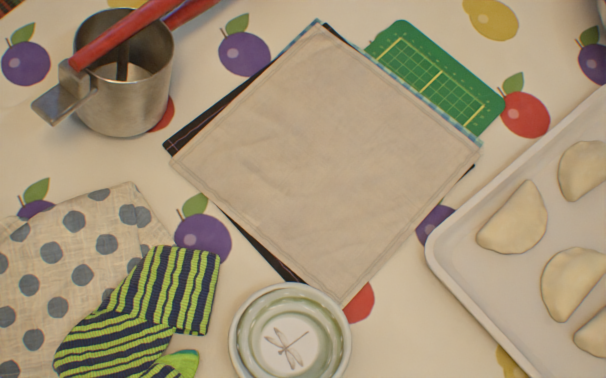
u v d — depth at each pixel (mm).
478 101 857
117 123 794
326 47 871
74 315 752
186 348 755
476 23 896
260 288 779
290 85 853
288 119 836
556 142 840
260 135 830
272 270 786
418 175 820
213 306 770
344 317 749
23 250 760
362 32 884
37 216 768
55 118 733
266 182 814
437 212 814
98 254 768
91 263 765
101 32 809
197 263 768
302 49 869
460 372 758
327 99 846
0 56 855
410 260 795
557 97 868
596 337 757
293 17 887
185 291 758
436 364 760
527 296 786
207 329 753
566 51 889
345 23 887
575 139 849
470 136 841
